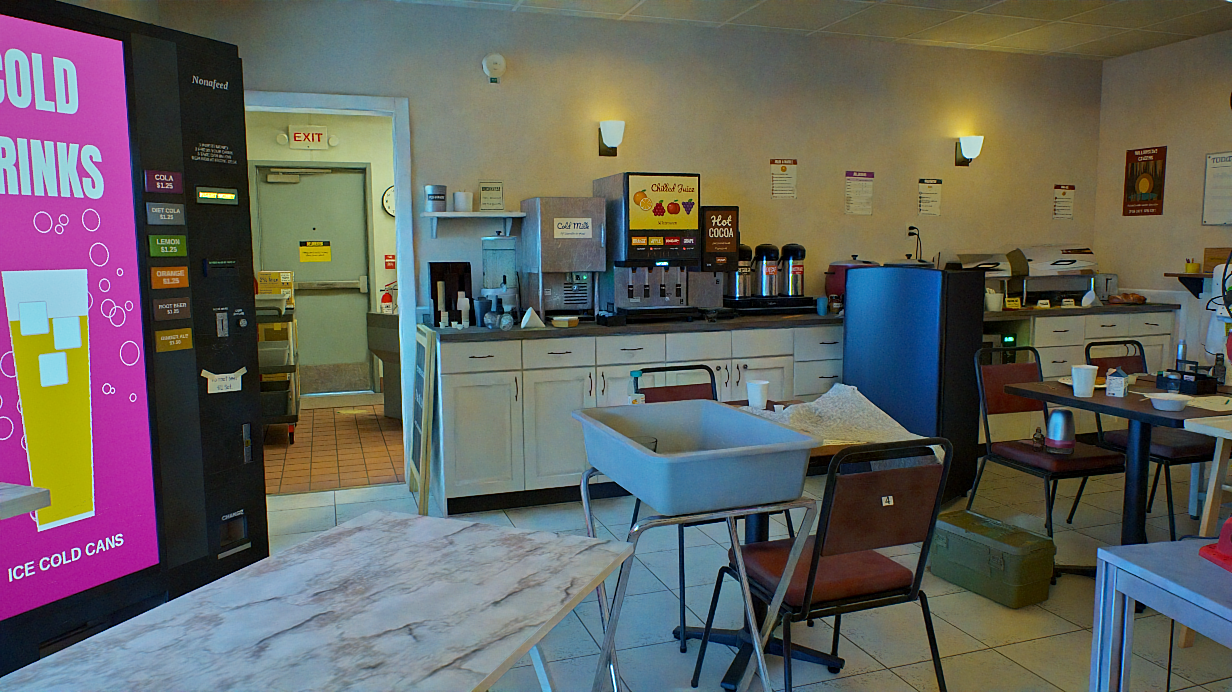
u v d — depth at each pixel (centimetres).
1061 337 525.8
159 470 202.2
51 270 178.5
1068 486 460.1
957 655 271.8
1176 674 258.4
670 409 213.4
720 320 461.2
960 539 321.2
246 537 226.7
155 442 201.0
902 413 413.3
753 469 167.9
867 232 550.6
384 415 667.9
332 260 763.8
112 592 193.2
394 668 113.8
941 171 564.3
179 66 202.8
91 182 185.3
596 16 475.6
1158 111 561.1
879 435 250.4
